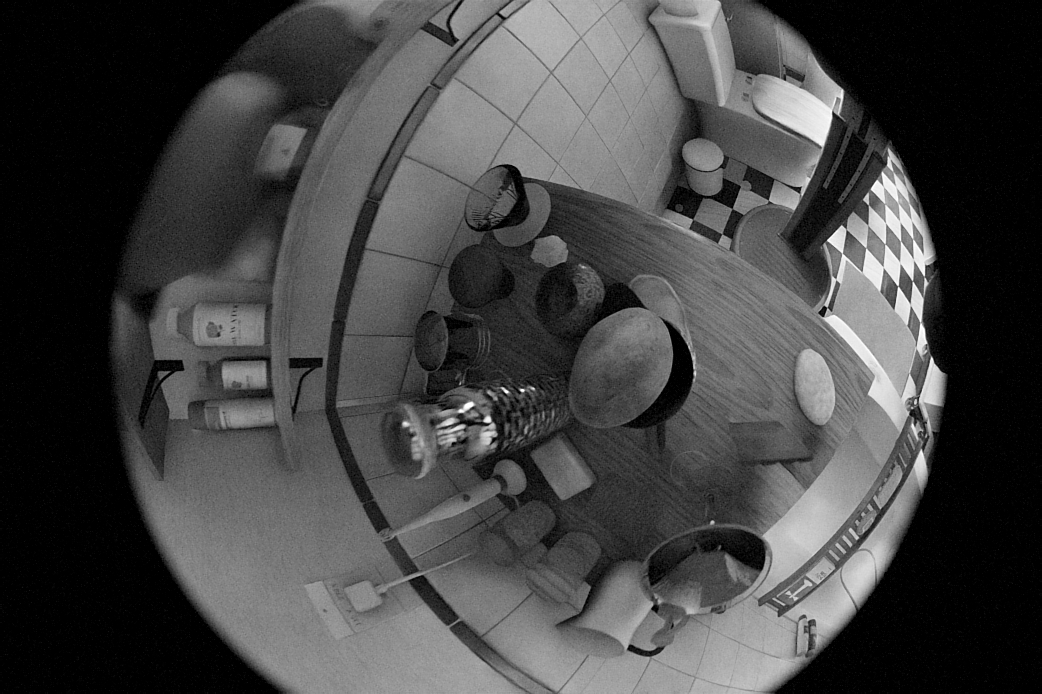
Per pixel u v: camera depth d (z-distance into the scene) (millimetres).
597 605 219
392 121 231
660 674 140
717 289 246
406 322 462
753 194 717
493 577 298
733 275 232
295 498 241
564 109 378
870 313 372
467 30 166
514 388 235
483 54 213
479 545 344
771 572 329
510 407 211
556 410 263
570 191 356
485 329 431
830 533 331
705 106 514
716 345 249
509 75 267
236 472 188
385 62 97
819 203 266
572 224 357
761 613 229
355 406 467
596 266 338
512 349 425
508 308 430
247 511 161
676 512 266
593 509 309
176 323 86
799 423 178
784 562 365
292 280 170
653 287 294
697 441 259
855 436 366
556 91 336
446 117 272
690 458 263
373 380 473
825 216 273
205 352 174
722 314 244
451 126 288
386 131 237
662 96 497
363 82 101
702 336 259
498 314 443
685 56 306
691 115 664
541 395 253
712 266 247
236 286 192
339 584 174
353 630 127
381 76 167
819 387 146
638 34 268
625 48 302
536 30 205
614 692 117
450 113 270
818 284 470
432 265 433
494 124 327
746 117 408
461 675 131
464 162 346
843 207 187
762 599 266
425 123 260
